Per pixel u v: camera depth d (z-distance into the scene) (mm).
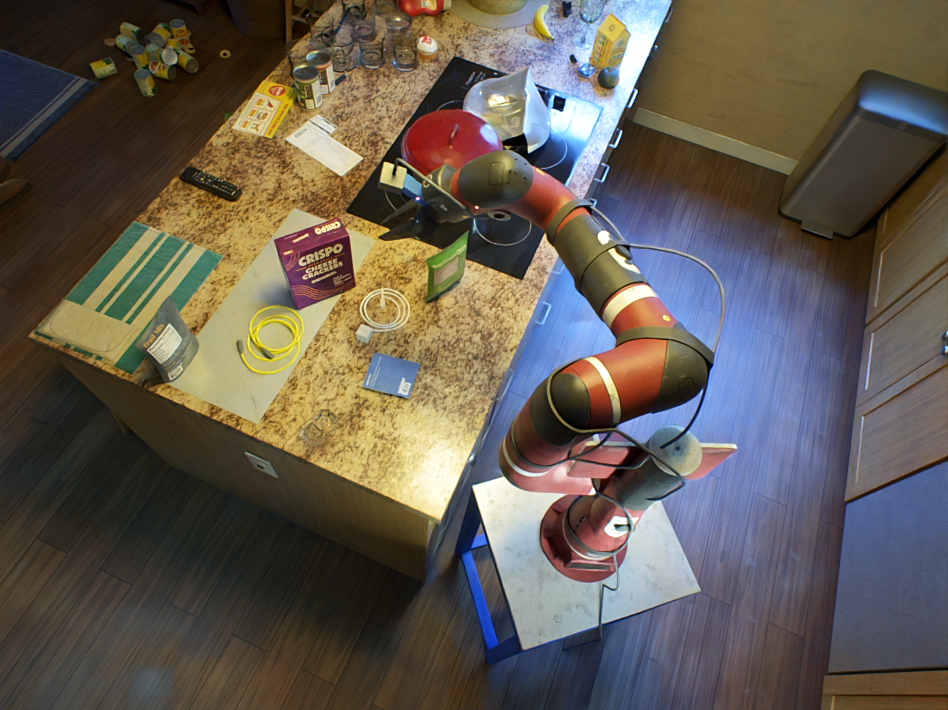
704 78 3023
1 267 2634
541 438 923
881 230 2907
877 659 1808
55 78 3176
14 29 3344
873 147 2634
